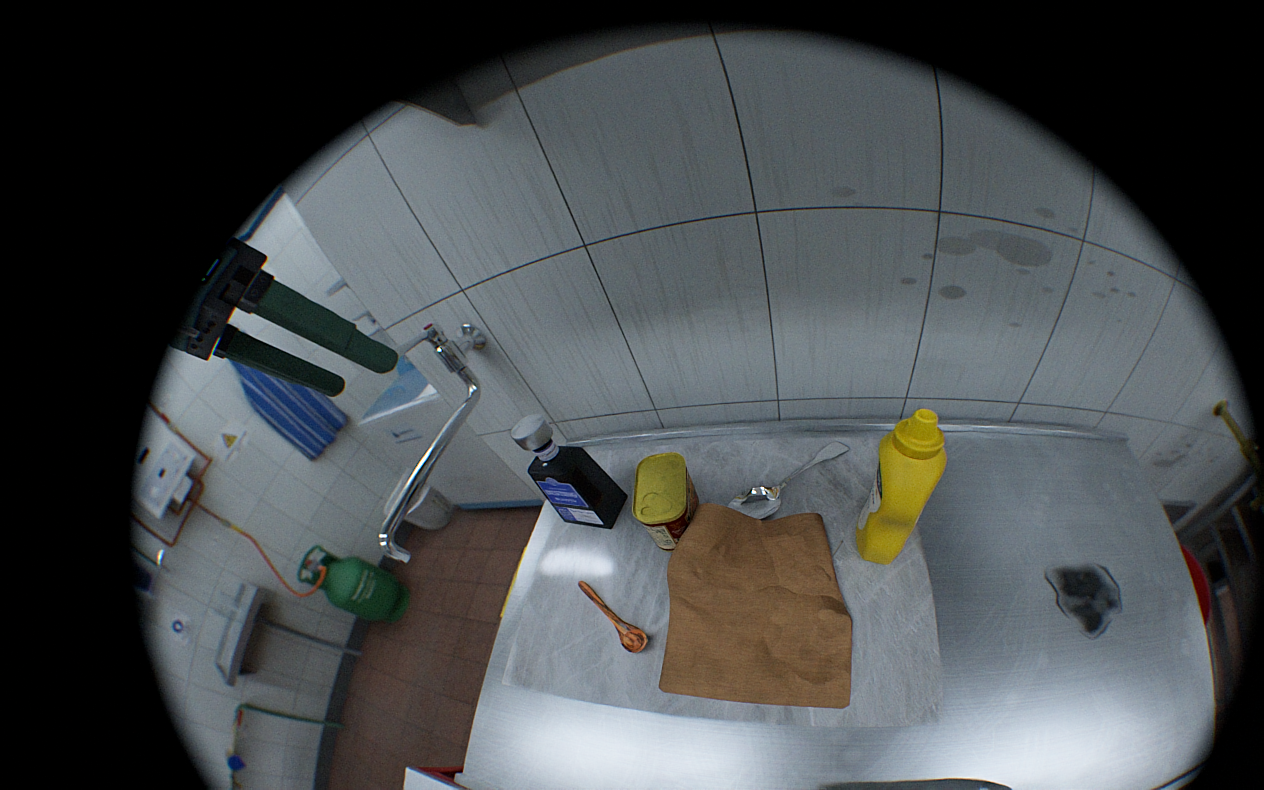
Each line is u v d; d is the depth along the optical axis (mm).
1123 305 242
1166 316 211
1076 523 338
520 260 356
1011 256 263
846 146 208
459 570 1682
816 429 498
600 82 156
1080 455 384
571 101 175
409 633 1533
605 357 501
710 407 578
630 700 352
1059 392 410
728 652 359
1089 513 339
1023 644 291
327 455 1388
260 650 979
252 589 933
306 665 1209
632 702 351
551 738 343
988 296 321
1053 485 373
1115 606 273
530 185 265
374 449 1675
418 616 1579
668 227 320
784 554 392
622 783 306
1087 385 378
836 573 383
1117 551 303
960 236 266
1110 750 198
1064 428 400
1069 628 283
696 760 308
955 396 476
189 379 564
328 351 1275
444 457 1416
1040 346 356
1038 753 230
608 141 224
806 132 202
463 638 1456
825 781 274
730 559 391
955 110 131
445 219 288
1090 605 285
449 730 1222
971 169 189
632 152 237
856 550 392
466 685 1326
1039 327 331
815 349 453
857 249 315
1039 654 281
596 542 472
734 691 335
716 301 406
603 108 187
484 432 678
